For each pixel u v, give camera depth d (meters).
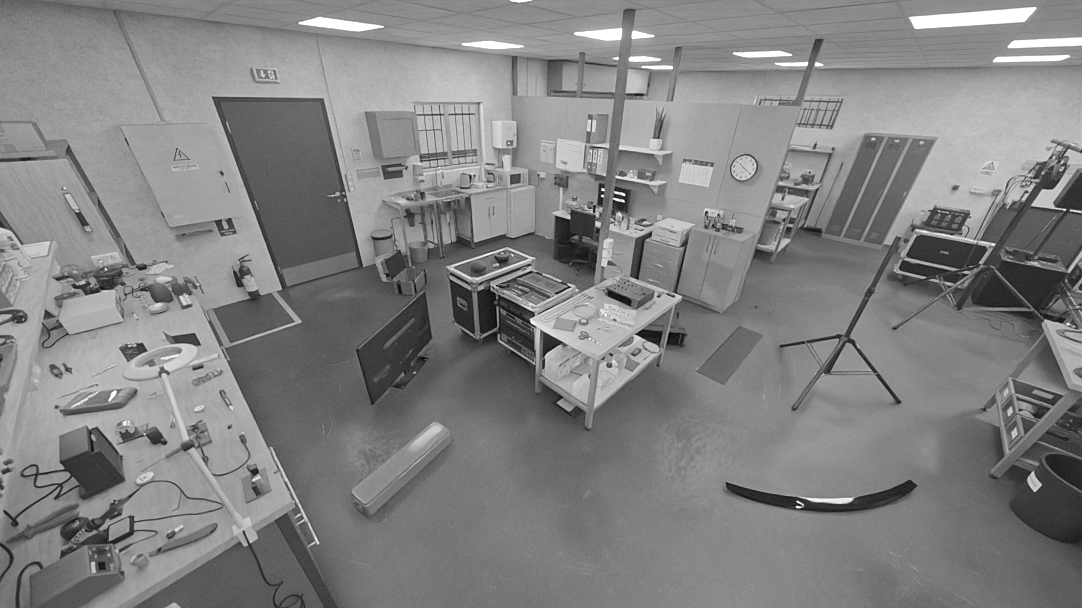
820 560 2.090
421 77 4.978
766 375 3.477
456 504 2.314
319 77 4.188
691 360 3.644
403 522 2.209
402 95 4.887
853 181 6.455
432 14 2.817
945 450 2.779
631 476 2.516
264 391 3.121
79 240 2.841
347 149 4.651
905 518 2.316
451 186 5.885
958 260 4.839
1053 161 3.600
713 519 2.275
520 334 3.361
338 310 4.282
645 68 7.642
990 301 4.726
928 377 3.516
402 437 2.747
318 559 2.026
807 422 2.983
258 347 3.641
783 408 3.111
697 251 4.365
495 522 2.224
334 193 4.728
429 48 4.919
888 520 2.301
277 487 1.428
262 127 3.993
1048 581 2.032
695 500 2.379
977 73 5.476
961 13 2.300
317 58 4.115
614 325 2.754
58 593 1.040
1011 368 3.673
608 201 3.048
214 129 3.731
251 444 1.595
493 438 2.761
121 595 1.117
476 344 3.779
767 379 3.428
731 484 2.444
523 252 5.987
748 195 4.177
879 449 2.770
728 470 2.578
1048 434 2.562
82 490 1.367
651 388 3.279
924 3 2.103
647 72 7.912
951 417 3.075
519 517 2.254
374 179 5.015
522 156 6.385
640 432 2.847
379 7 2.632
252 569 1.406
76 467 1.314
